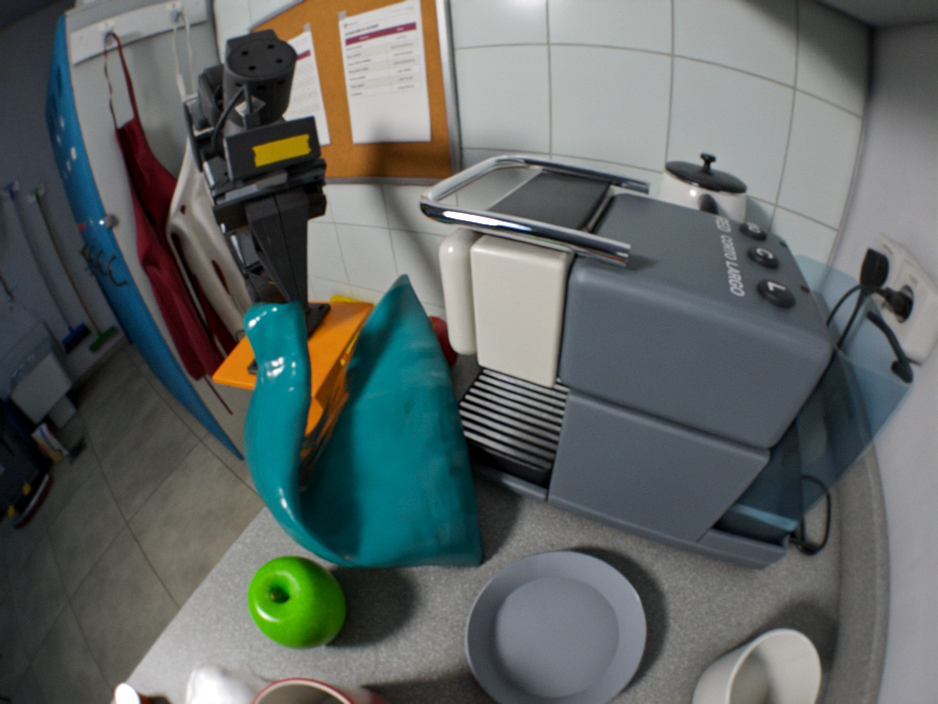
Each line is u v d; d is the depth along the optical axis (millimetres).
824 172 352
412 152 708
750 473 185
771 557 216
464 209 192
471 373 464
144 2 413
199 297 946
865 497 212
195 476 1376
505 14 454
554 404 366
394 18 515
